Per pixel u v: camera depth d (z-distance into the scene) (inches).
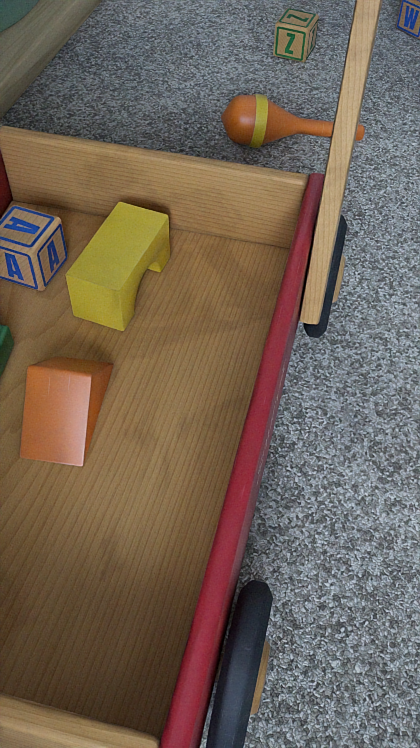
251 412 15.25
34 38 30.70
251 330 19.98
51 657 14.70
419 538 19.32
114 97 31.68
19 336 19.78
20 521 16.49
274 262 21.59
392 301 24.50
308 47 33.00
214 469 17.34
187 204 21.59
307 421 21.54
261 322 20.16
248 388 18.79
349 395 22.15
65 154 21.24
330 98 31.72
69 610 15.28
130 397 18.59
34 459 17.46
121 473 17.26
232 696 13.55
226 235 22.16
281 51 33.34
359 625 17.92
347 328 23.76
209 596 12.86
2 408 18.35
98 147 20.88
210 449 17.68
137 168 21.00
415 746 16.29
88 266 19.19
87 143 20.98
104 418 18.20
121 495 16.91
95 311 19.71
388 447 21.04
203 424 18.11
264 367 15.96
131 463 17.42
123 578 15.70
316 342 23.39
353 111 16.48
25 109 31.04
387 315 24.12
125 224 20.20
